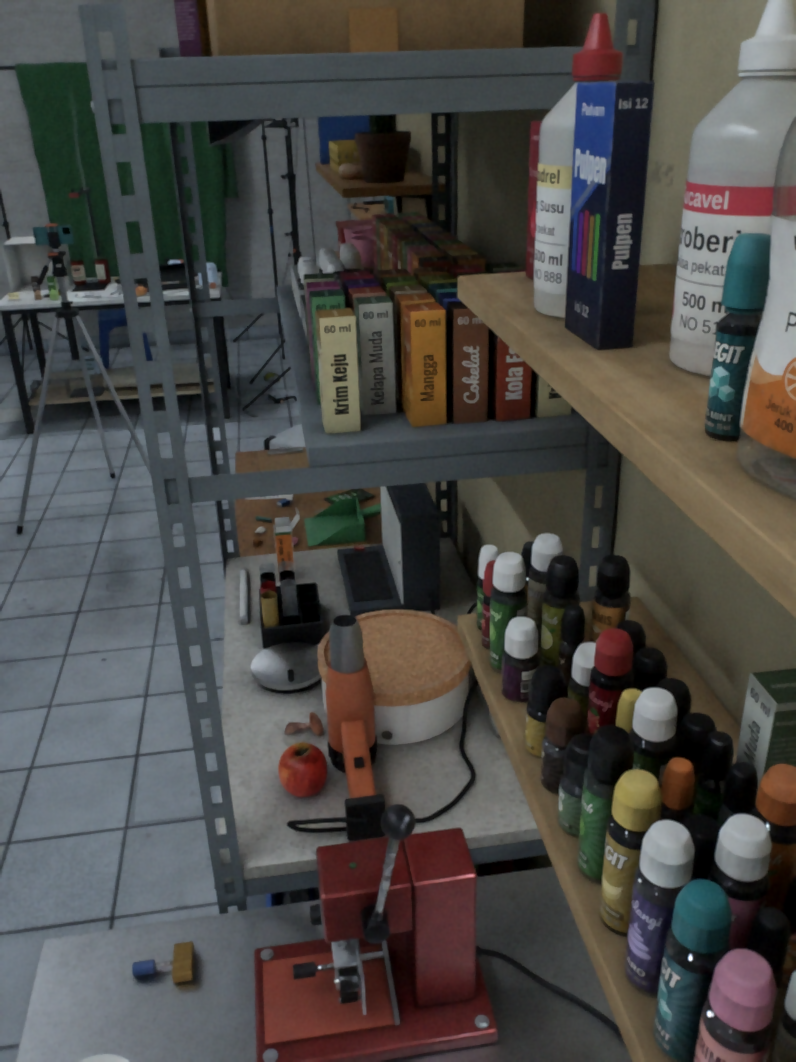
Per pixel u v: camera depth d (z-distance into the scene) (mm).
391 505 1747
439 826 1239
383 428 1002
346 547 1995
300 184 6783
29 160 6445
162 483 943
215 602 3524
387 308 994
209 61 791
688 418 464
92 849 2391
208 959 1072
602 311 573
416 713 1370
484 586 889
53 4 6077
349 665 1265
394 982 1014
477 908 1127
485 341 972
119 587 3652
